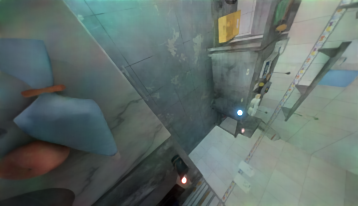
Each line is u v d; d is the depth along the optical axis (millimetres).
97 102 258
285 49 1295
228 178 1962
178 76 1401
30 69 162
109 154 308
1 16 142
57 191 271
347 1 837
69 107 176
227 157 2262
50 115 161
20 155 170
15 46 150
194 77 1632
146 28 922
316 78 1126
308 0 966
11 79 167
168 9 979
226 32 1359
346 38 939
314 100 1387
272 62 1128
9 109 177
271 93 1772
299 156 1913
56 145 205
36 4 156
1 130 176
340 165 1640
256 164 2008
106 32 761
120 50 860
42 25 166
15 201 219
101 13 707
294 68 1317
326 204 1416
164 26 1017
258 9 842
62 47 188
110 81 258
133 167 439
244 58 1164
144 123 383
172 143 569
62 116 171
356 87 1062
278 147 2128
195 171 1100
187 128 2138
